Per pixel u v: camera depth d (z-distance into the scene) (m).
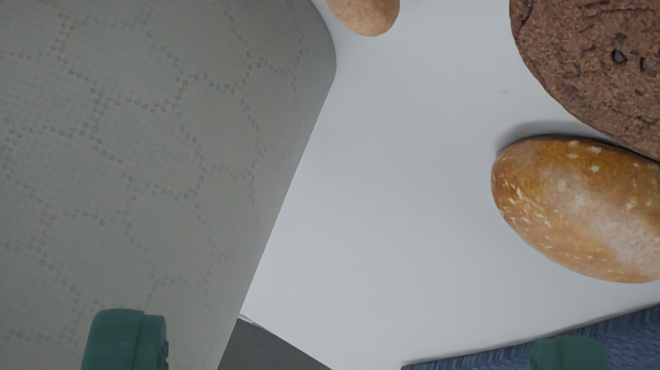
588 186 0.433
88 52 0.387
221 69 0.402
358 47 0.439
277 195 0.427
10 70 0.384
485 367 0.589
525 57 0.397
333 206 0.529
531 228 0.455
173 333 0.388
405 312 0.584
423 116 0.459
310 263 0.575
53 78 0.383
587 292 0.520
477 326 0.573
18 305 0.363
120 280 0.377
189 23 0.399
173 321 0.388
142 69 0.390
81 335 0.369
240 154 0.406
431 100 0.450
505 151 0.449
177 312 0.389
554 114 0.434
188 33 0.398
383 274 0.562
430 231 0.521
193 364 0.397
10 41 0.388
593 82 0.394
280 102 0.419
